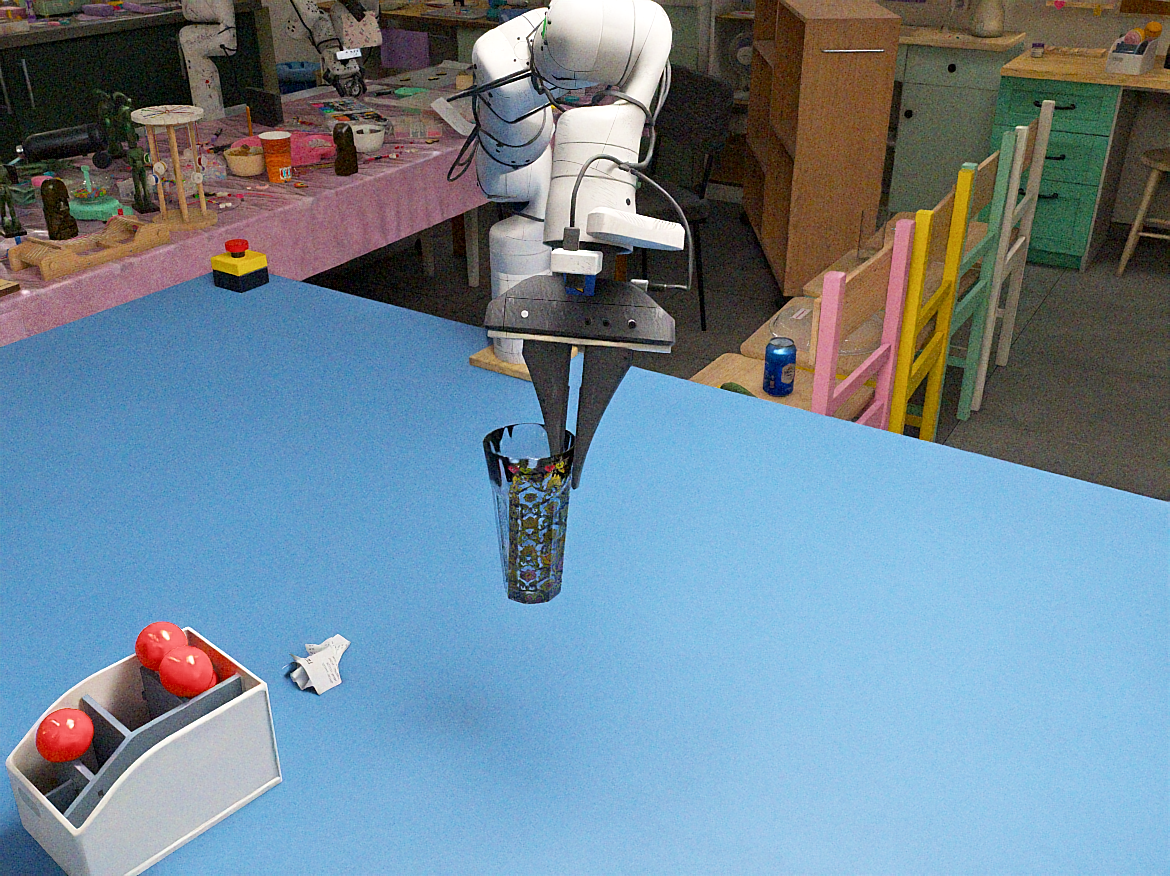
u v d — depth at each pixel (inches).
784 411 64.94
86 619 47.84
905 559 51.76
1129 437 132.49
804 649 46.06
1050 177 177.56
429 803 38.78
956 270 112.05
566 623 47.53
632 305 36.95
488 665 45.15
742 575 50.61
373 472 58.72
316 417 64.22
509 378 68.83
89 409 65.08
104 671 38.49
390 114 145.79
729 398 66.42
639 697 43.49
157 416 64.31
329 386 67.81
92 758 39.21
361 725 42.15
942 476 58.41
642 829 37.78
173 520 54.65
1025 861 36.72
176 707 37.35
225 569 51.03
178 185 102.13
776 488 57.32
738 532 53.72
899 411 104.50
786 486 57.50
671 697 43.49
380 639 46.60
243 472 58.72
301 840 37.40
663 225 36.07
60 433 62.50
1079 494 56.86
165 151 128.55
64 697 37.67
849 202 157.97
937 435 132.89
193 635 40.33
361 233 119.78
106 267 94.73
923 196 197.21
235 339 74.04
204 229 103.74
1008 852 37.03
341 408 65.23
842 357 107.91
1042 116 135.93
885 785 39.55
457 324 76.36
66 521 54.58
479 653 45.80
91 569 51.05
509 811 38.46
